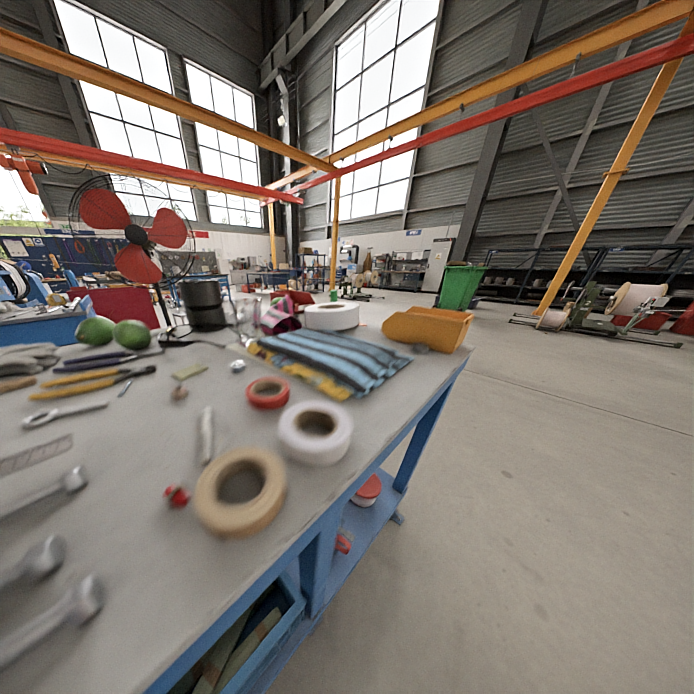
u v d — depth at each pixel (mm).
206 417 228
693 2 2035
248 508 132
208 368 359
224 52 8456
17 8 5276
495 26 4791
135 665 85
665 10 2153
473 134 5778
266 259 12959
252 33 8794
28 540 127
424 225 7524
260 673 377
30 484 162
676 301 3970
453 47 5419
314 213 10896
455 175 6394
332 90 7943
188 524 138
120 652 88
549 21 4243
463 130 3747
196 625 96
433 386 299
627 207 4403
